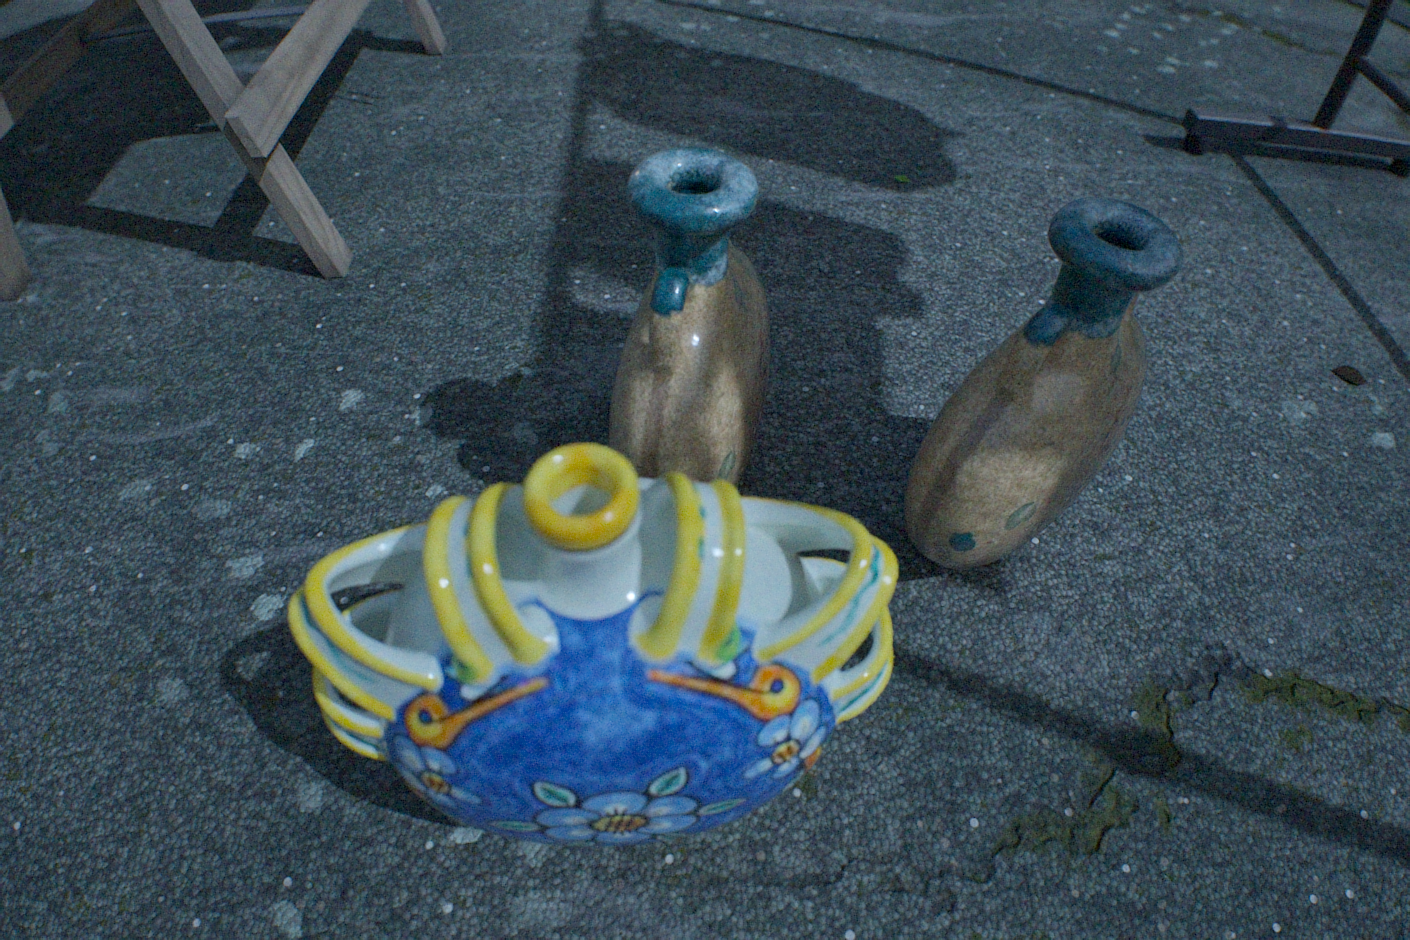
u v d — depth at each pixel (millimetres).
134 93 1159
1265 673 599
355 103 1117
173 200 960
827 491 698
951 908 493
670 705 316
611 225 933
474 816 366
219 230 918
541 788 334
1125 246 459
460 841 509
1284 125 1070
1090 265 426
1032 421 487
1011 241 942
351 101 1121
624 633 310
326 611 313
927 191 1003
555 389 764
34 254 892
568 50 1233
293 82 778
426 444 716
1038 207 992
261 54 1234
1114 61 1303
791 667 343
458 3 1359
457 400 751
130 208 950
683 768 338
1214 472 727
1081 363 484
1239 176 1080
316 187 975
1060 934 483
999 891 499
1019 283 891
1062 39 1348
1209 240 969
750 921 486
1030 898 497
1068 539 674
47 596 603
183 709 553
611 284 865
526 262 885
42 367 768
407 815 517
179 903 471
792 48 1259
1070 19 1414
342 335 803
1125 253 422
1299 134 1079
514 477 696
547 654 307
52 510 657
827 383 781
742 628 328
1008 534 549
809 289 871
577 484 303
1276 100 1262
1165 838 520
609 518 277
